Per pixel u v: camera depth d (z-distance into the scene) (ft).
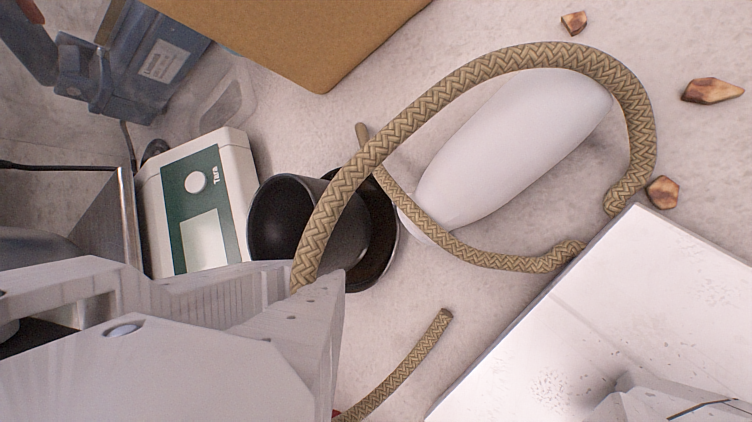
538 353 0.464
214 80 1.171
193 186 0.849
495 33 0.580
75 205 1.376
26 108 1.390
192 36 1.101
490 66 0.326
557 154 0.418
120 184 0.864
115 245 0.845
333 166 0.795
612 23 0.479
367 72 0.749
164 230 0.847
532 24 0.544
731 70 0.404
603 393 0.418
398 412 0.647
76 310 0.723
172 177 0.883
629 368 0.404
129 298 0.196
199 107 1.226
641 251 0.404
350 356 0.727
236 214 0.816
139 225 0.923
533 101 0.396
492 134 0.427
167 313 0.220
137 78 1.184
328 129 0.813
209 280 0.266
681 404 0.341
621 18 0.473
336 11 0.602
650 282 0.397
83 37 1.737
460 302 0.587
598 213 0.474
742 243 0.389
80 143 1.497
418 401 0.623
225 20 0.547
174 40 1.094
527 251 0.526
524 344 0.475
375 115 0.728
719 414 0.325
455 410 0.529
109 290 0.185
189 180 0.856
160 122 1.433
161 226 0.852
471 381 0.517
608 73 0.349
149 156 1.446
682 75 0.430
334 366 0.221
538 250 0.517
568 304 0.446
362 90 0.755
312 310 0.214
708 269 0.369
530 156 0.416
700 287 0.372
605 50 0.481
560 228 0.501
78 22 1.753
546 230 0.512
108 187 0.908
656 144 0.400
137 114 1.343
